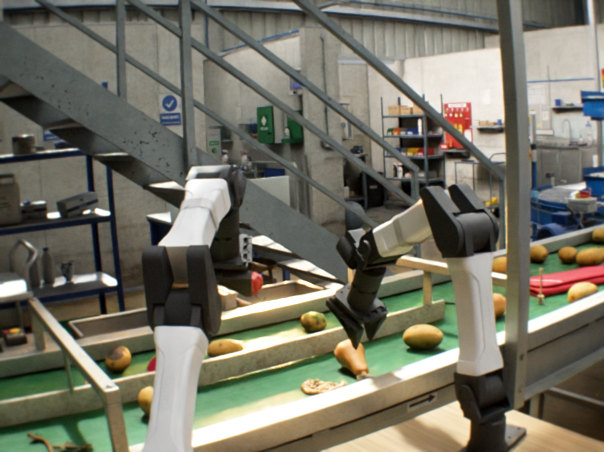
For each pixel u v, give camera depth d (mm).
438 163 10167
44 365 1479
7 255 4342
